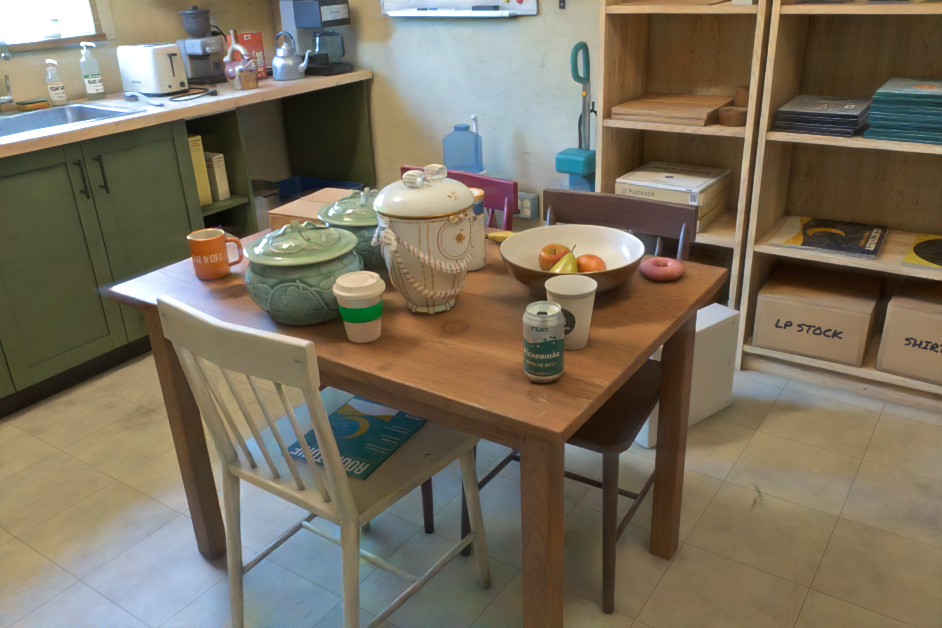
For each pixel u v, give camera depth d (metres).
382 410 1.800
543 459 1.261
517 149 3.497
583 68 3.045
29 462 2.493
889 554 1.968
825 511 2.125
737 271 2.709
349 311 1.422
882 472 2.269
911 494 2.175
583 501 2.205
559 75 3.255
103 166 2.747
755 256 2.693
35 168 2.601
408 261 1.482
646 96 2.922
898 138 2.317
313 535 2.122
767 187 2.638
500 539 2.077
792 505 2.153
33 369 2.733
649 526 2.099
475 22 3.385
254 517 2.201
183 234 3.131
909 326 2.482
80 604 1.926
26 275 2.656
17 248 2.613
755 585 1.892
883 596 1.844
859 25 2.567
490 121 3.523
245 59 3.229
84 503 2.290
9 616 1.899
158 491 2.328
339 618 1.851
